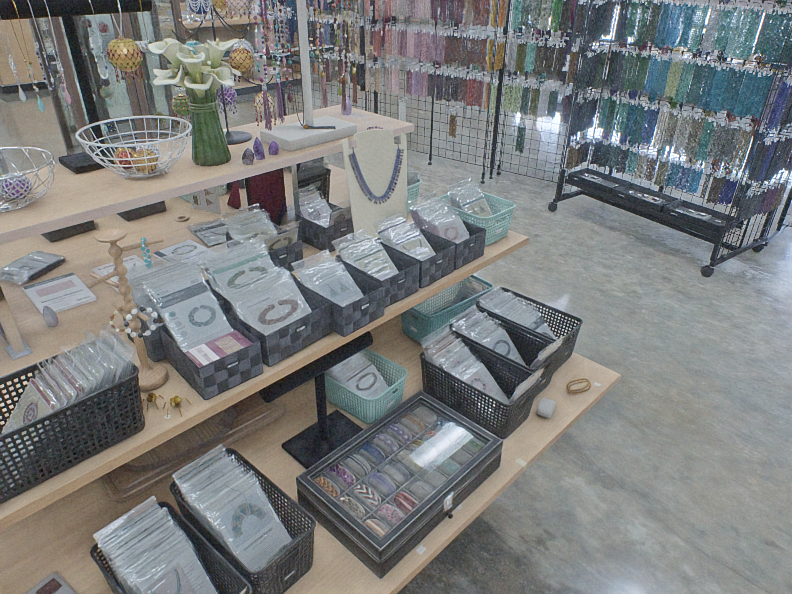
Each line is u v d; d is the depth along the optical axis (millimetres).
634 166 4111
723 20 3411
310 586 1341
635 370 2835
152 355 1425
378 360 1904
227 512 1341
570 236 4118
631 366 2861
